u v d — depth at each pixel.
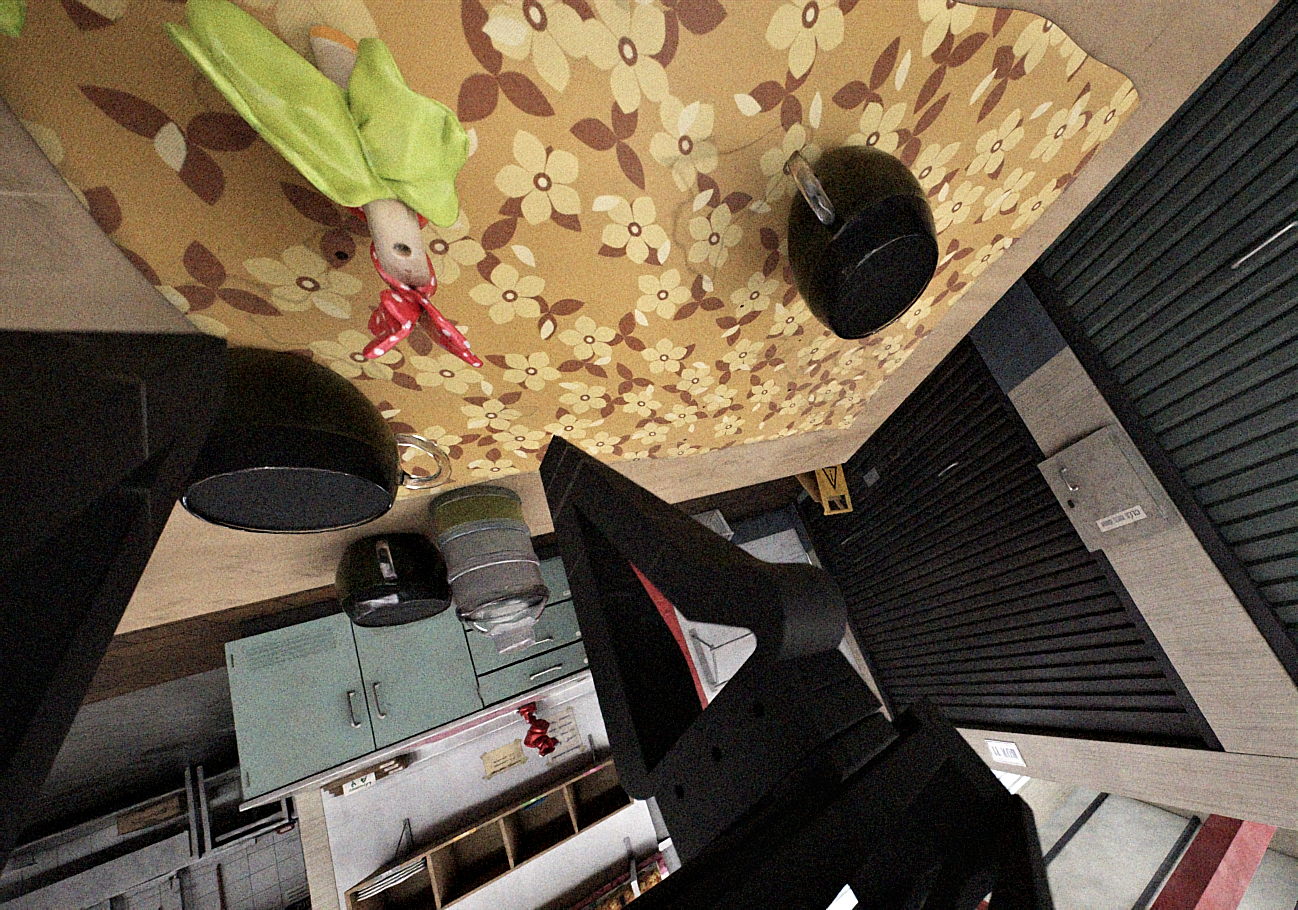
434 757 2.377
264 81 0.117
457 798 2.350
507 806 2.367
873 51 0.213
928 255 0.253
